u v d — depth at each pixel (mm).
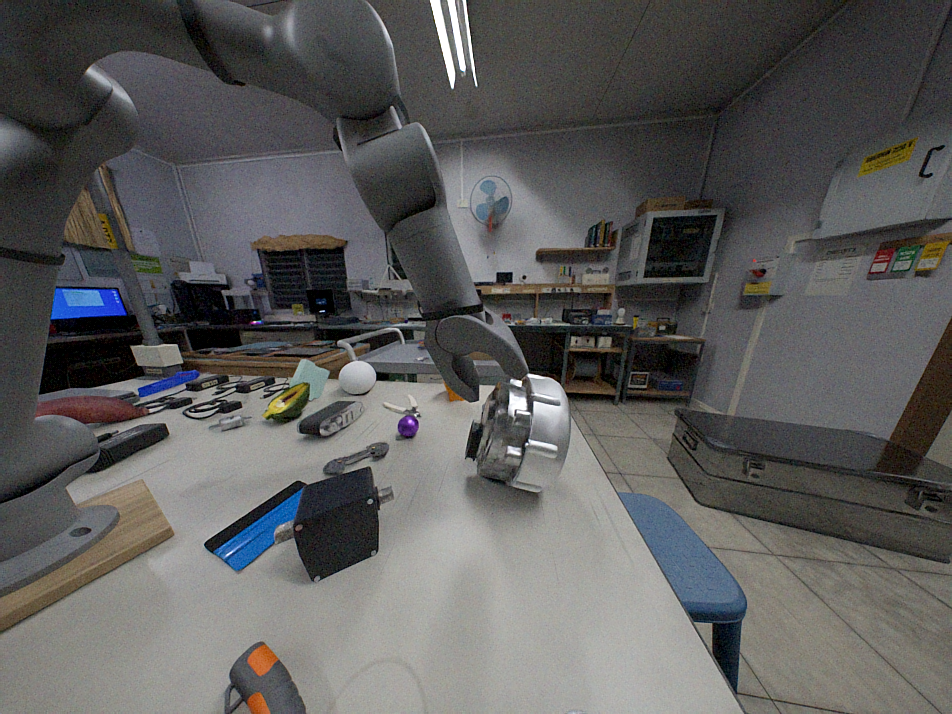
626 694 163
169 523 275
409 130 182
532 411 283
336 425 468
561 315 2450
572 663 177
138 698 162
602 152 2267
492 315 292
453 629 195
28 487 231
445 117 2163
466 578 231
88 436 263
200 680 170
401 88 1862
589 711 156
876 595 802
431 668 175
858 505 941
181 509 309
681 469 1322
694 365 2289
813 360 1416
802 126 1498
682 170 2223
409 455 413
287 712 142
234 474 370
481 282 2520
